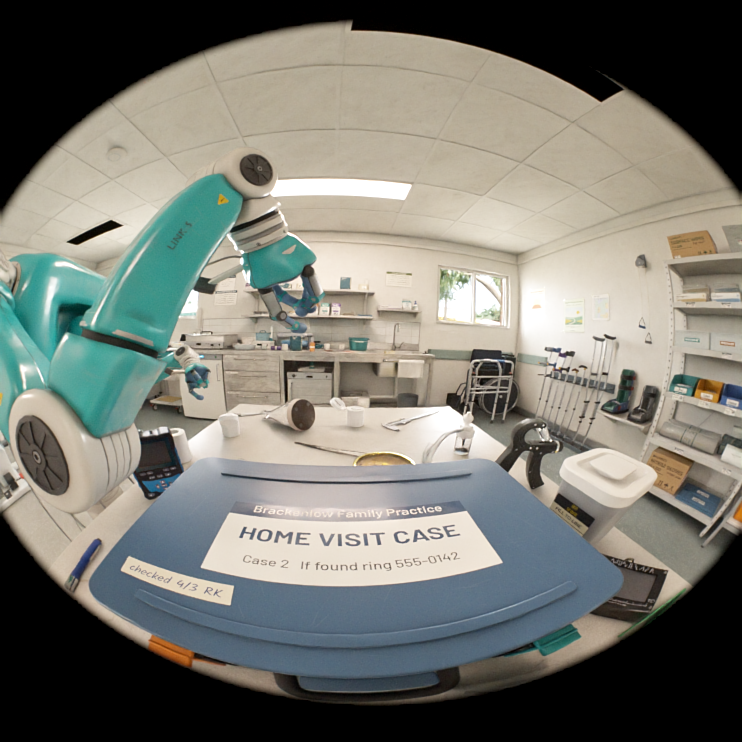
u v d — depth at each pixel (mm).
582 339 1974
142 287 99
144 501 219
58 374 63
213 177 112
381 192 1680
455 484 224
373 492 211
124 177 679
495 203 1658
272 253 208
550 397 2414
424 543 138
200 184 106
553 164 876
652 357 1179
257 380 2222
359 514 175
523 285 2876
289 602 72
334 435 601
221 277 225
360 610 71
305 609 68
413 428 671
